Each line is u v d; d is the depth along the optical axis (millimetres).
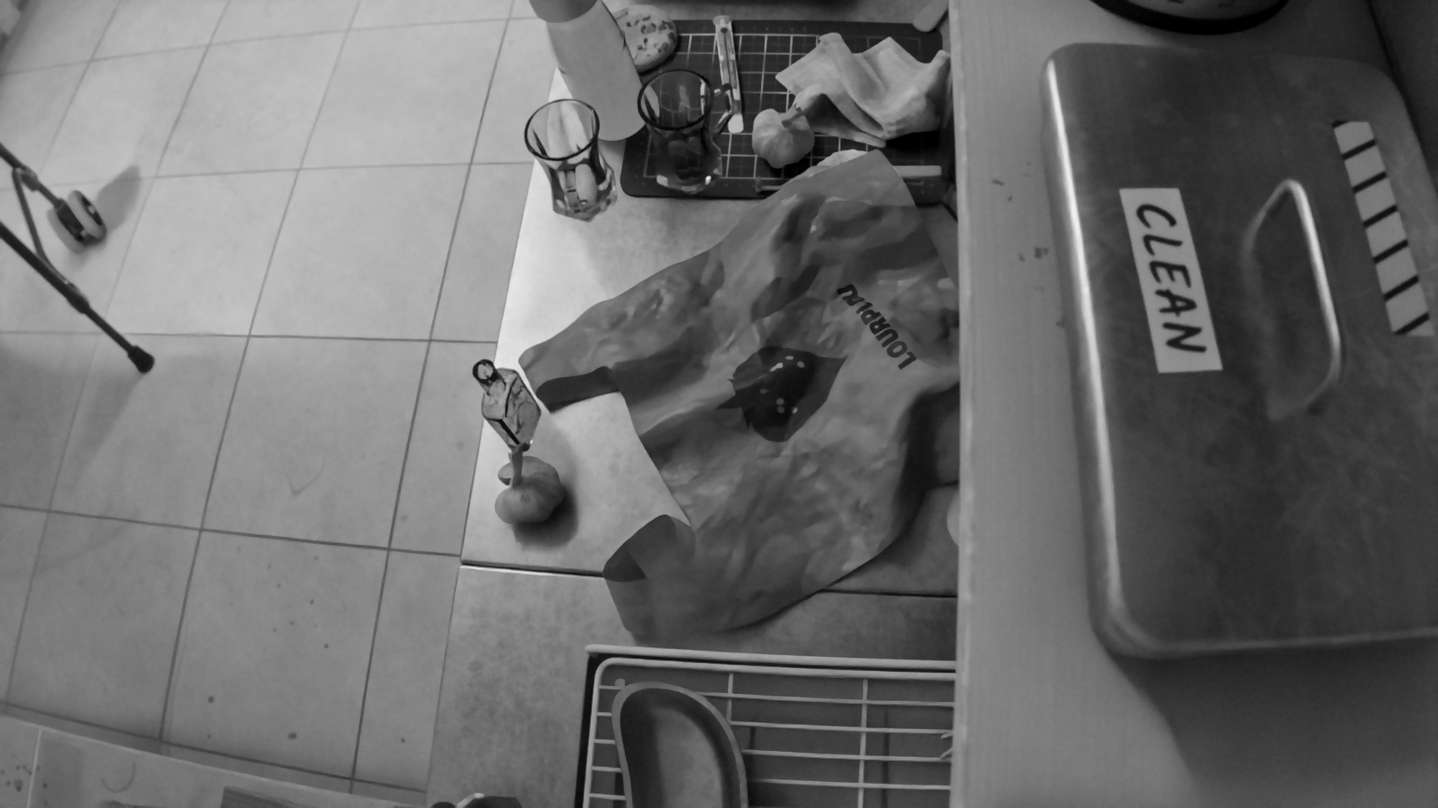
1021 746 341
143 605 1741
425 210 2001
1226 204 354
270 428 1852
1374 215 346
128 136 2195
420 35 2193
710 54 985
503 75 2117
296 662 1676
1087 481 354
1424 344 325
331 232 2008
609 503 823
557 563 809
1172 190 357
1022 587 362
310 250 1997
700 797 698
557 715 763
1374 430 316
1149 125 370
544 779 745
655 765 708
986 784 337
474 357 1863
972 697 349
